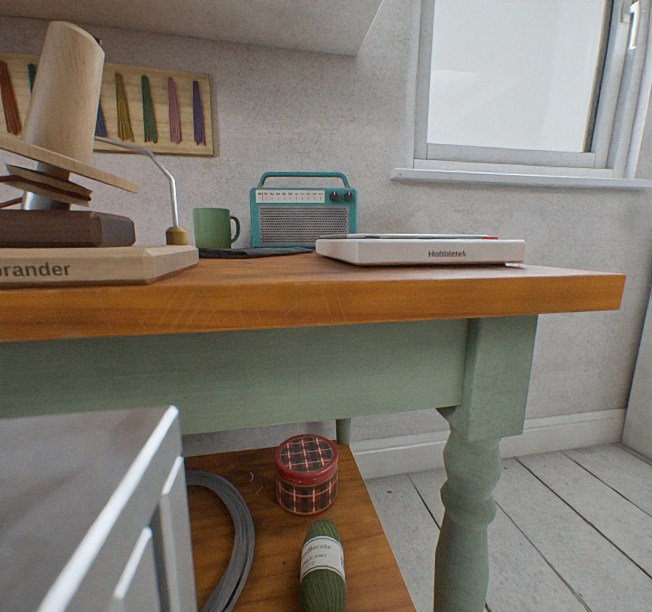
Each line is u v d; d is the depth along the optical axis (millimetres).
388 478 1004
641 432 1114
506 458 1094
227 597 478
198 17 642
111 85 686
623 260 1052
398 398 266
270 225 688
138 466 67
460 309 206
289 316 186
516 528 830
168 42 701
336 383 252
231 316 179
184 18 645
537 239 974
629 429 1150
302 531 606
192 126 730
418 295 199
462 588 314
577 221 989
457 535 313
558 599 670
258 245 695
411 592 680
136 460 68
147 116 706
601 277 223
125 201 744
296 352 241
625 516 870
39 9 623
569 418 1126
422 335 258
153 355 221
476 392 264
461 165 914
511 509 888
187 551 96
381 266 288
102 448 72
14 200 230
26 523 53
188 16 639
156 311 171
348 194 671
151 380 224
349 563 546
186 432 237
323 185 823
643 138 976
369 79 794
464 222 917
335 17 640
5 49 652
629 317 1103
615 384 1151
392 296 196
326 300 188
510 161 964
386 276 210
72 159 183
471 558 310
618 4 937
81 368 214
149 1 601
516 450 1099
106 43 681
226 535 598
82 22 661
